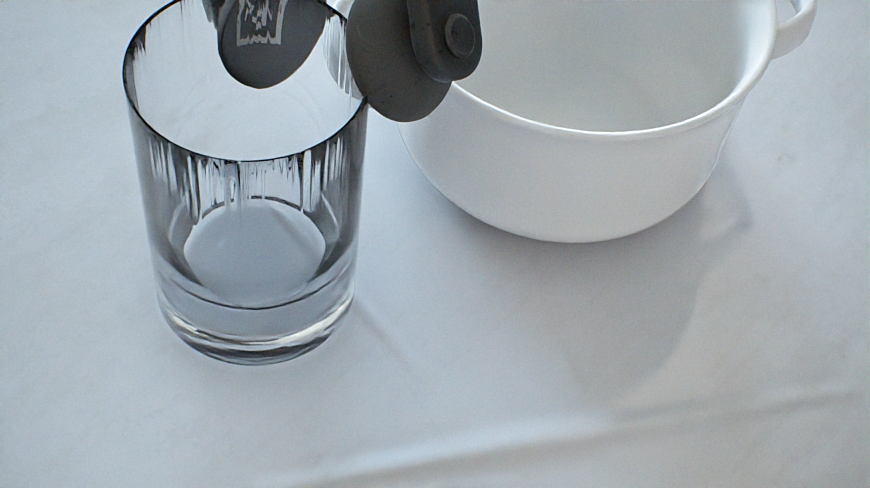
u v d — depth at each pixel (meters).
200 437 0.425
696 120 0.426
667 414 0.442
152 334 0.446
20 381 0.432
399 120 0.390
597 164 0.432
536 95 0.517
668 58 0.524
